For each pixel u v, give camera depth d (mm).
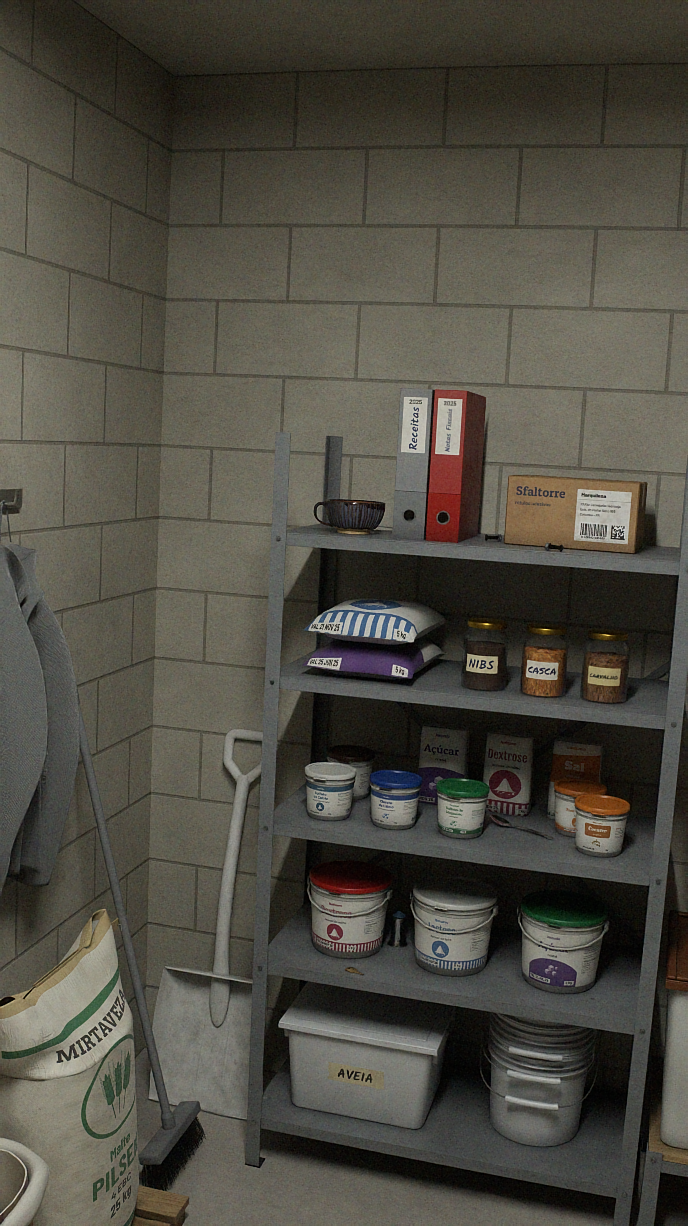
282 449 2773
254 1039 2980
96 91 2799
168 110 3188
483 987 2871
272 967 2945
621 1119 3074
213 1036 3312
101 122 2838
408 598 3212
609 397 3010
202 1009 3335
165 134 3185
